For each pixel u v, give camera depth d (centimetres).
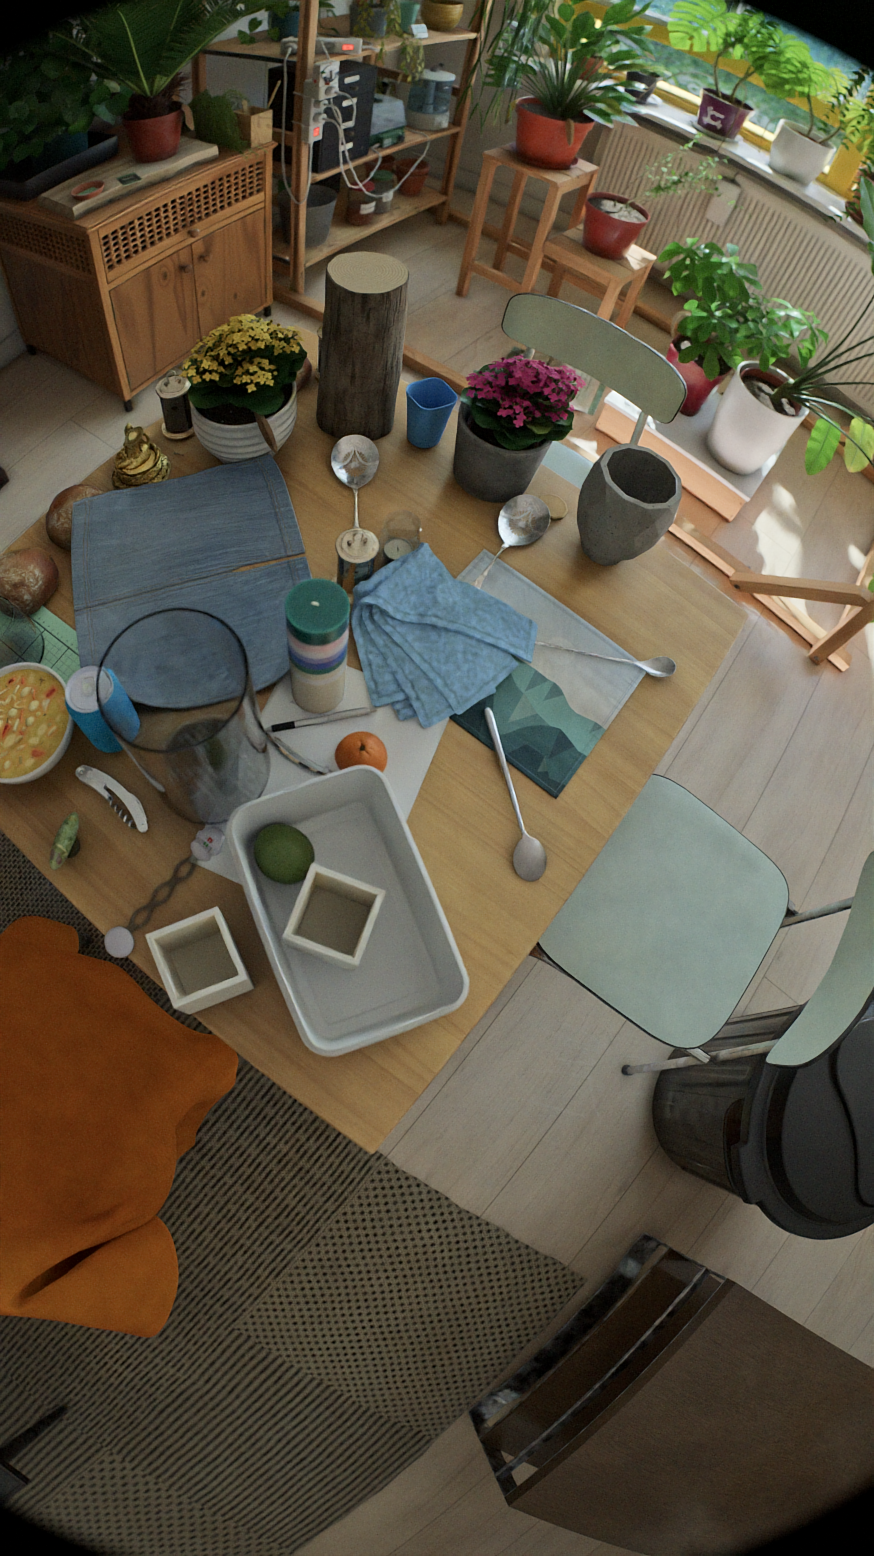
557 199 171.2
